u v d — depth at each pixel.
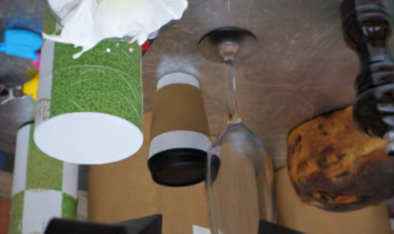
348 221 0.881
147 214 0.663
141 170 0.694
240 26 0.594
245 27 0.595
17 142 0.732
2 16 0.560
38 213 0.671
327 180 0.709
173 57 0.632
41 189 0.685
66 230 0.162
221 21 0.586
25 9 0.554
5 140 0.766
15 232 0.668
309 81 0.684
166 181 0.632
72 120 0.413
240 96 0.704
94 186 0.749
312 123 0.746
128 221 0.210
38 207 0.675
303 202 0.776
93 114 0.408
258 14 0.579
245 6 0.568
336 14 0.583
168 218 0.667
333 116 0.733
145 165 0.691
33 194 0.682
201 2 0.560
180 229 0.674
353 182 0.702
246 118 0.748
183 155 0.597
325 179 0.710
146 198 0.672
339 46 0.629
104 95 0.417
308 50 0.633
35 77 0.636
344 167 0.701
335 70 0.667
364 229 0.894
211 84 0.679
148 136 0.704
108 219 0.708
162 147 0.604
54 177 0.696
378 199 0.732
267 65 0.653
